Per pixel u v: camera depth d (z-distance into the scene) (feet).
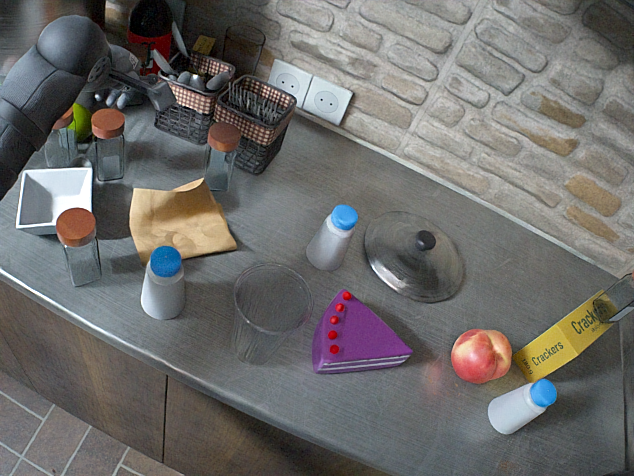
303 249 2.552
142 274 2.170
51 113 1.307
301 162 2.955
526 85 2.619
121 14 3.102
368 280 2.560
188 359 1.999
